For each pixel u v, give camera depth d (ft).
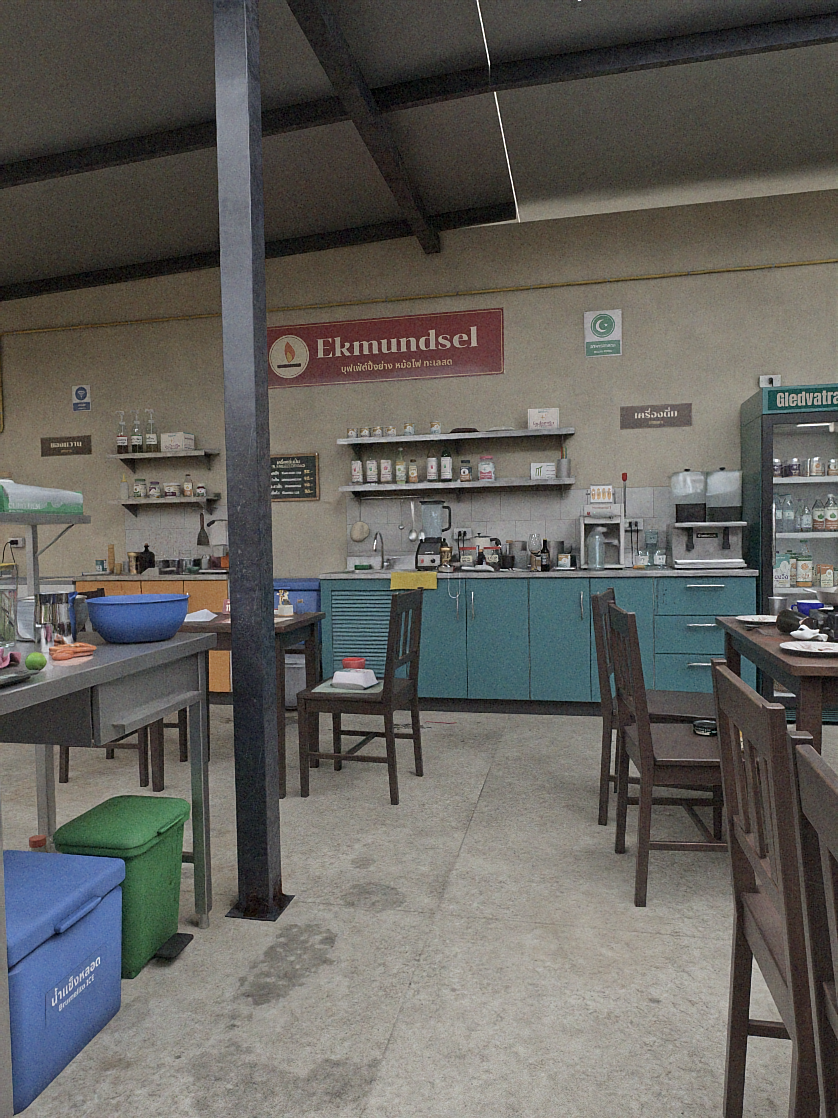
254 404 7.306
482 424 17.304
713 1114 4.845
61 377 19.563
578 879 8.144
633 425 16.593
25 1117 4.936
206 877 7.243
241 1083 5.204
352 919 7.393
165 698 6.575
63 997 5.338
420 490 17.674
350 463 18.008
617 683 8.691
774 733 3.433
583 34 11.081
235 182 7.255
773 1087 5.068
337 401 18.014
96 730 5.693
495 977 6.383
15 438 19.927
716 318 16.154
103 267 18.705
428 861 8.665
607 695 9.522
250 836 7.500
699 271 16.123
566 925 7.200
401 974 6.453
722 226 16.055
